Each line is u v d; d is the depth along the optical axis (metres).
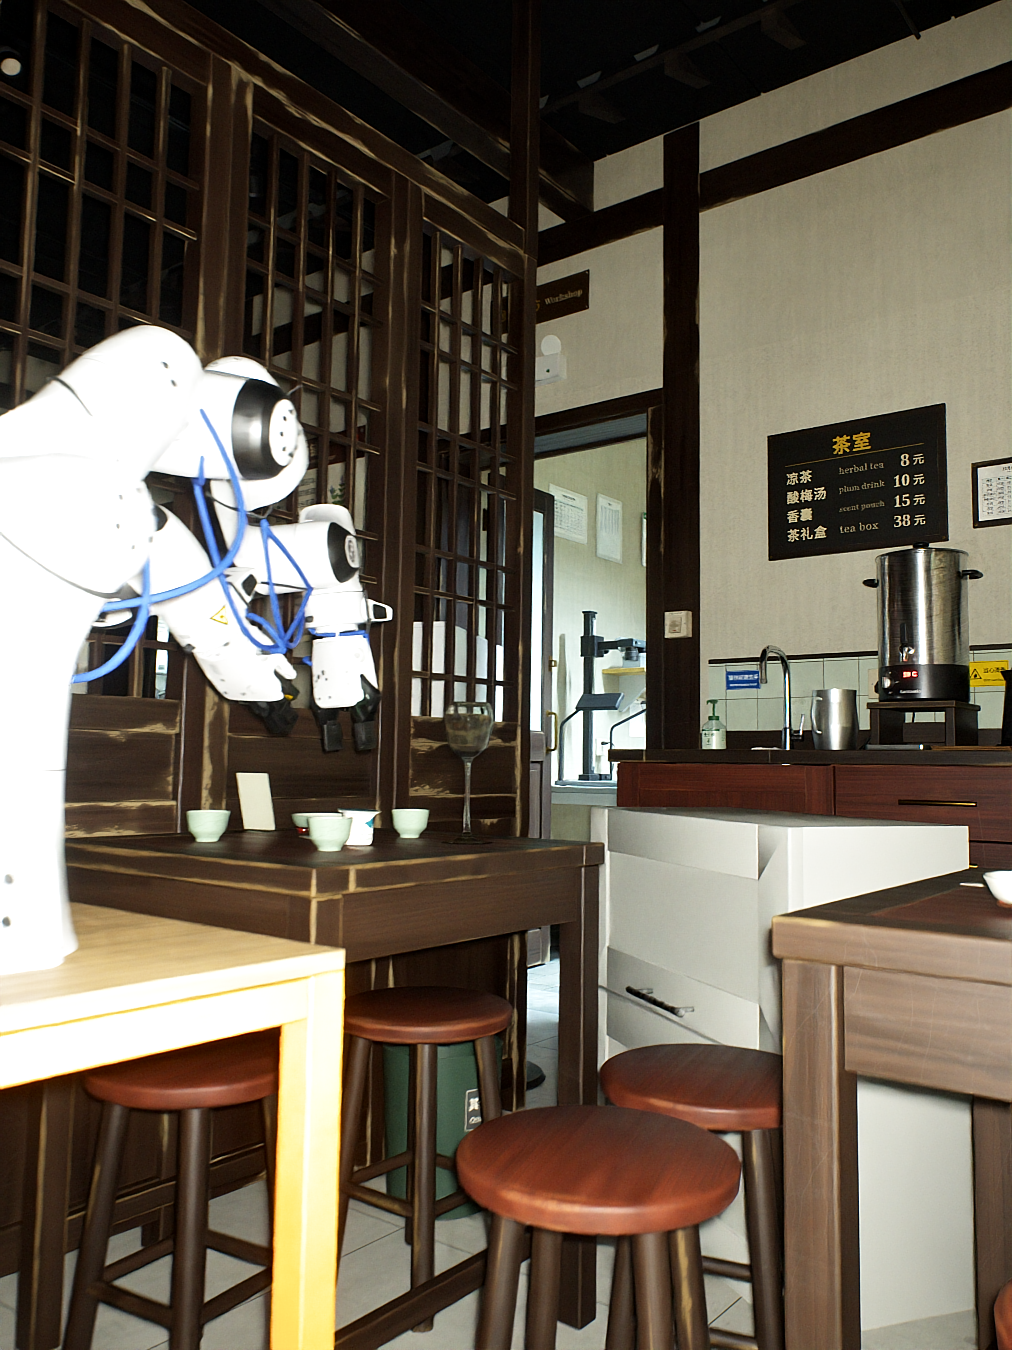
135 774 1.871
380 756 2.319
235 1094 1.350
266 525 1.347
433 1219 1.642
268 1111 1.477
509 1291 1.062
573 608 5.351
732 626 3.421
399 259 2.437
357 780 2.291
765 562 3.369
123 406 0.926
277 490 1.295
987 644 2.933
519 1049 2.657
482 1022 1.697
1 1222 1.653
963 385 3.041
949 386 3.065
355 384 2.335
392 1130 2.053
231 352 2.049
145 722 1.873
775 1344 1.266
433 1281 1.405
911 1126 1.694
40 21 1.789
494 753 2.666
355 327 2.345
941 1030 0.821
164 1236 1.851
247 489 1.287
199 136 2.044
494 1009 1.765
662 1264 1.020
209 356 2.008
